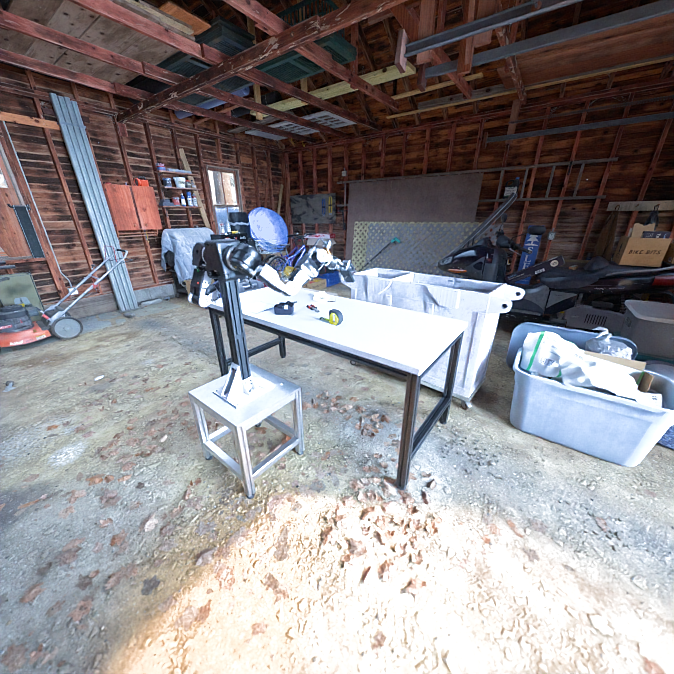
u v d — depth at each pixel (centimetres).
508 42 248.6
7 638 98.9
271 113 409.0
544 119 385.4
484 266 330.3
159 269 493.0
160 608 105.6
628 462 159.6
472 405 216.4
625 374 168.0
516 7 151.8
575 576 114.1
